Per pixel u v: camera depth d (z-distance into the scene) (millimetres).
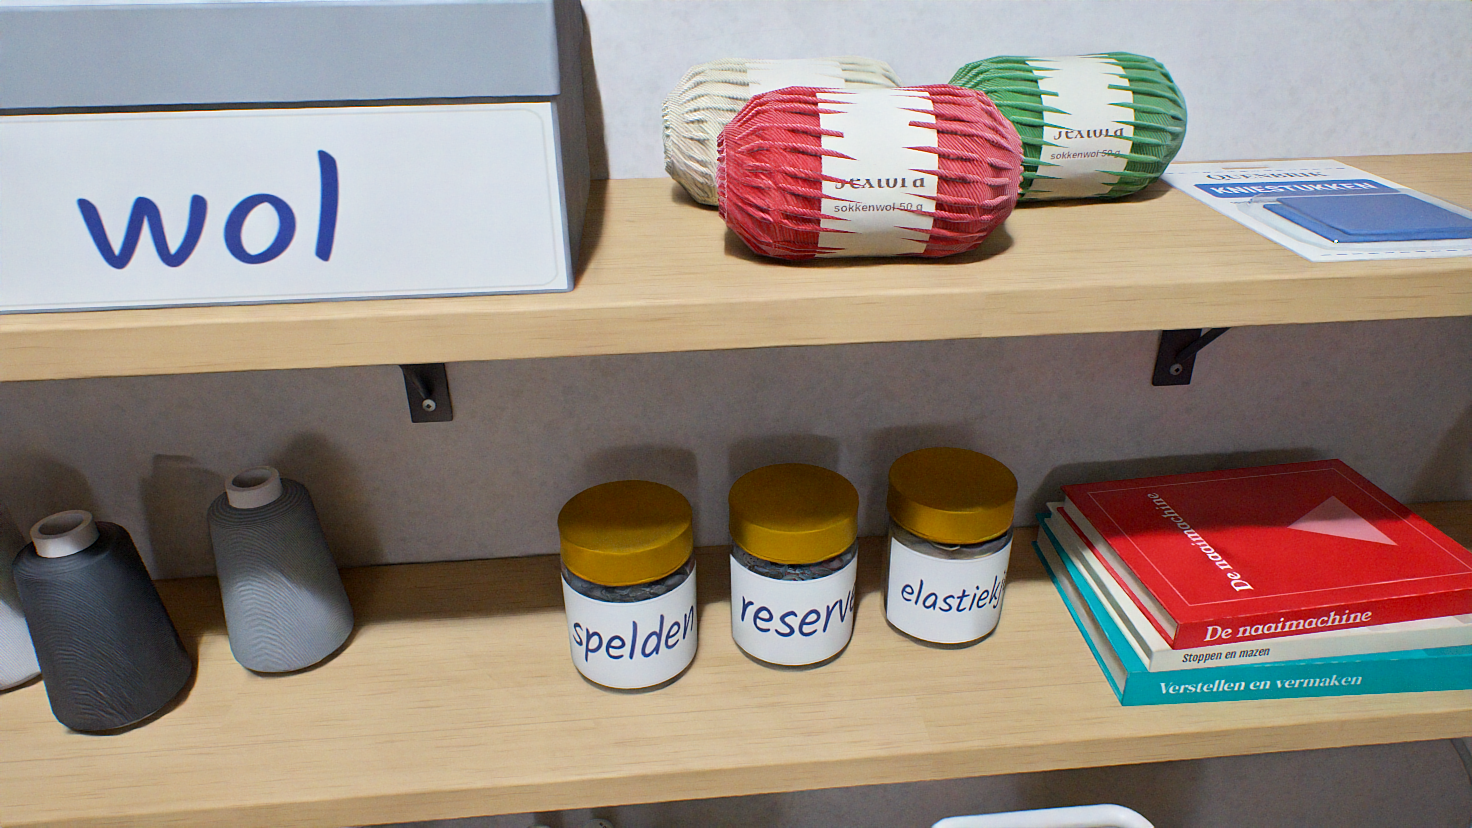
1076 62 460
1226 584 523
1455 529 665
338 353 371
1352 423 662
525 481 623
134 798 474
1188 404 643
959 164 378
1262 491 604
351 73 336
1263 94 553
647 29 508
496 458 614
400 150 351
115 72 329
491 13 331
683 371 598
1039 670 547
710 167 455
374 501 620
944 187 380
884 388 617
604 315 373
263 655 534
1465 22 545
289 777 485
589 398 601
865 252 403
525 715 520
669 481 633
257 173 350
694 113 451
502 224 366
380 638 575
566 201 369
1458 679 527
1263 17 533
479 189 359
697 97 449
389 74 337
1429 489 694
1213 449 661
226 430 589
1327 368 640
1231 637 506
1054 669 548
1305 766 816
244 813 473
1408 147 575
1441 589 518
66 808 469
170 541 620
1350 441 668
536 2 331
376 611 597
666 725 513
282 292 370
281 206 356
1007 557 549
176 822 472
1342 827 857
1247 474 622
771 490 537
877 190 378
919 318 386
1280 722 512
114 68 328
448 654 563
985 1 517
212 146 344
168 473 598
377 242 365
